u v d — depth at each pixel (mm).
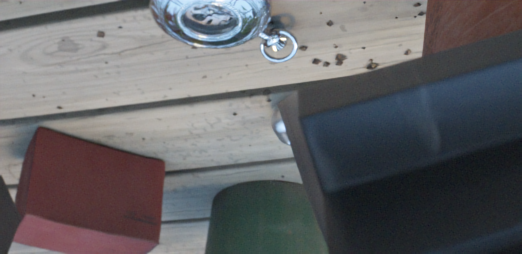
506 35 52
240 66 298
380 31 290
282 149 365
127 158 344
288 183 397
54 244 320
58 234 309
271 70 303
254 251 360
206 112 326
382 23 286
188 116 327
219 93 323
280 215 379
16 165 351
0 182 114
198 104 320
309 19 277
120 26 265
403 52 305
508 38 51
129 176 339
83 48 273
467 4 168
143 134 336
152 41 275
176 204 411
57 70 283
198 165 370
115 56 280
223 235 373
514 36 52
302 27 281
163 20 244
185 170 381
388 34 293
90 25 262
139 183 341
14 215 115
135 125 328
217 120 333
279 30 269
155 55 283
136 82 298
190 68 294
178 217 429
